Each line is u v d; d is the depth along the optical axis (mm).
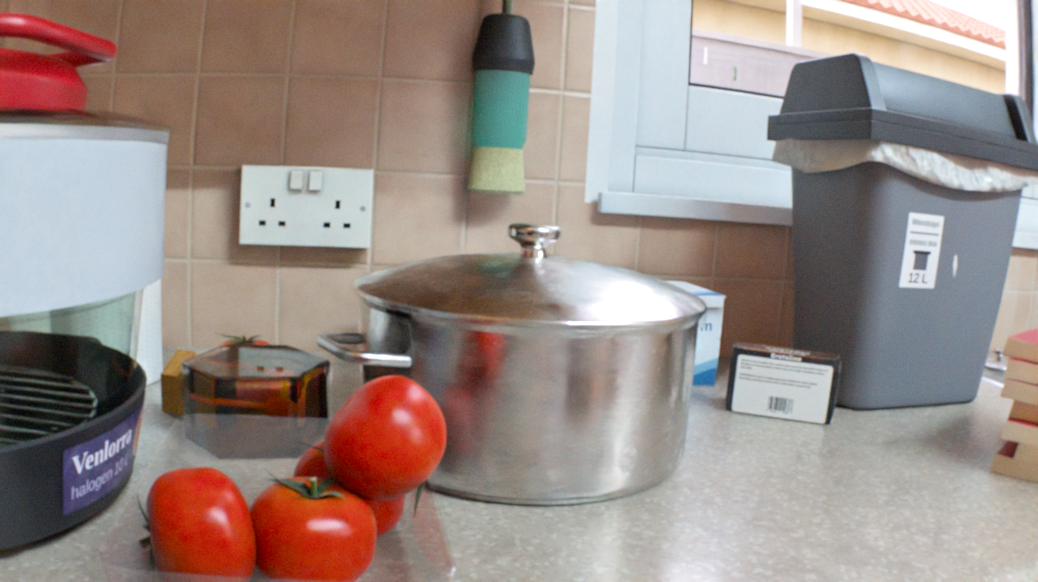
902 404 768
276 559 349
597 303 507
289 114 845
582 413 498
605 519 492
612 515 499
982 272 755
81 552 369
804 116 791
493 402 494
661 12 993
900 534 463
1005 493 523
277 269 868
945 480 559
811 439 667
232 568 326
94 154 349
